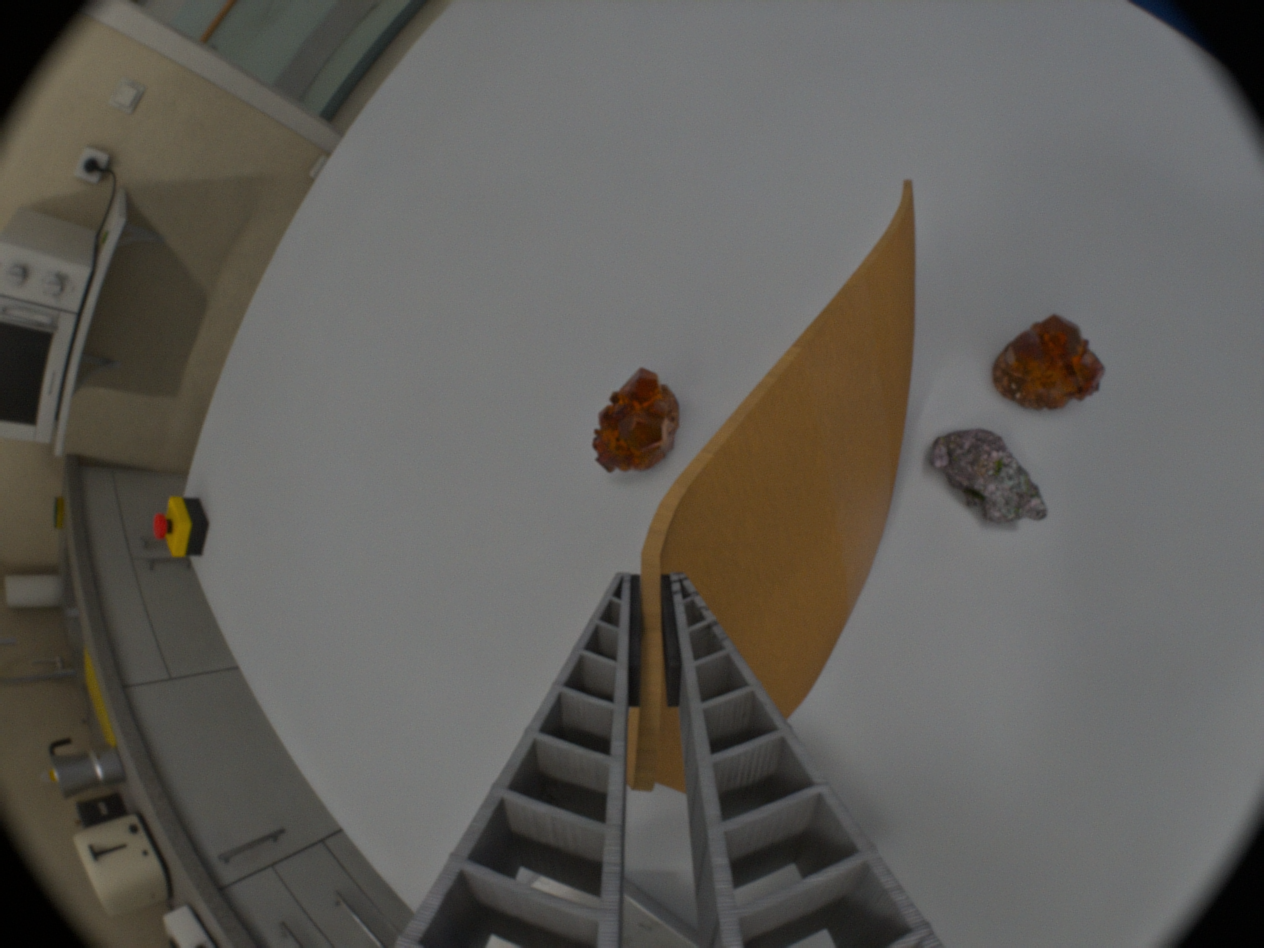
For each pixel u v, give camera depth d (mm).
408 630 414
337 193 527
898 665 271
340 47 1724
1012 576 248
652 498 338
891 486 221
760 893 283
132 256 873
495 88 437
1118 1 187
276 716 504
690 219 343
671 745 158
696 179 343
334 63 1768
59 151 515
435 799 395
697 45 352
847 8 300
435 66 488
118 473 1120
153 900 496
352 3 1569
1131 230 216
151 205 841
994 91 255
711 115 342
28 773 532
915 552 273
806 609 194
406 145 482
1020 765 230
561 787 54
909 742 262
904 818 255
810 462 155
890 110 288
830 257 304
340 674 450
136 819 549
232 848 606
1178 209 195
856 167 298
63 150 524
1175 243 199
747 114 331
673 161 351
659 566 102
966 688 252
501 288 401
